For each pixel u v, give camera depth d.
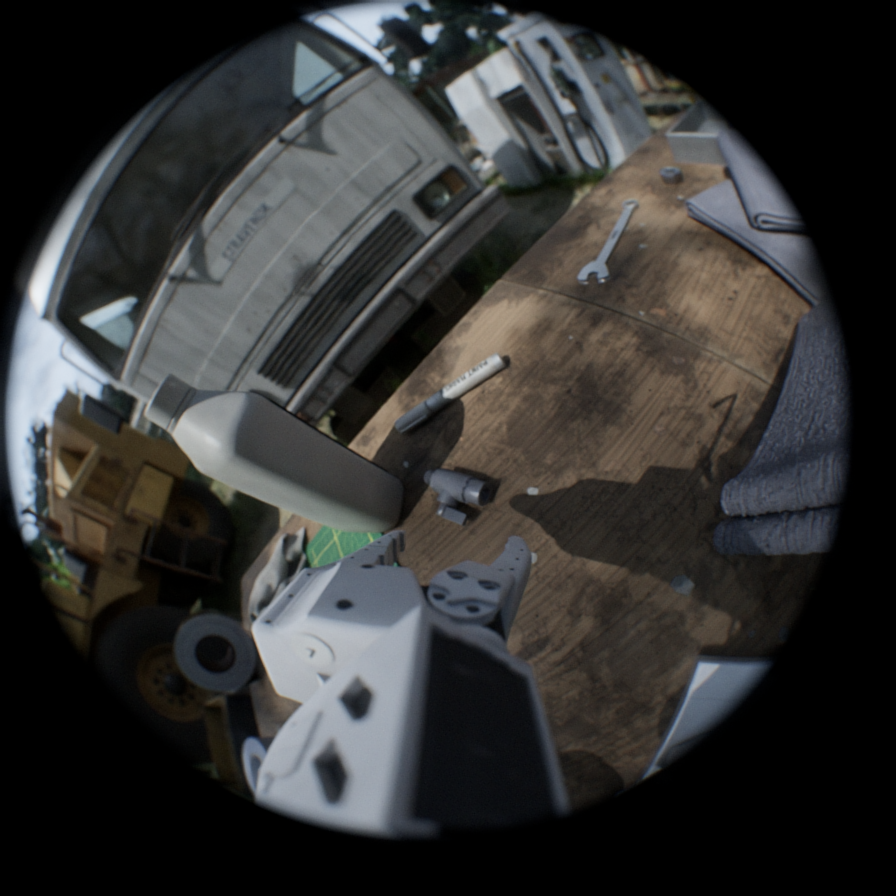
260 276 1.105
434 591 0.068
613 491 0.163
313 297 1.259
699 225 0.180
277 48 0.638
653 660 0.095
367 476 0.244
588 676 0.113
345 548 0.299
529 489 0.203
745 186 0.106
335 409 1.657
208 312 1.072
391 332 1.481
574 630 0.135
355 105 0.805
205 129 0.928
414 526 0.257
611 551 0.146
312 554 0.334
